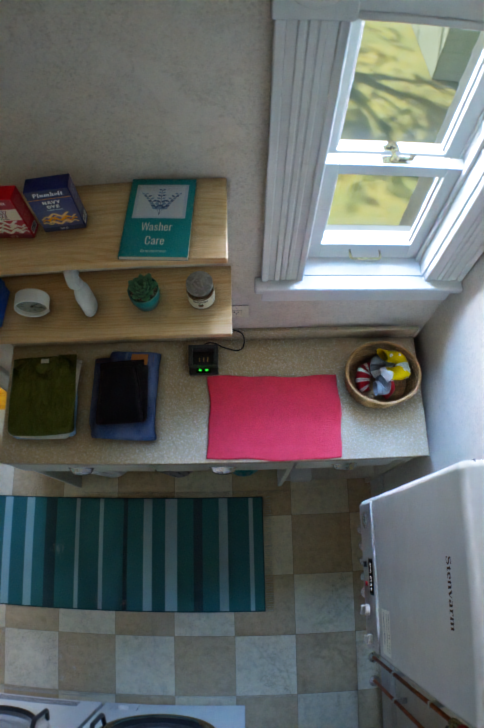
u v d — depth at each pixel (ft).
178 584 7.680
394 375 5.325
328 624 7.450
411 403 5.627
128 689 7.116
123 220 3.225
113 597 7.605
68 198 2.909
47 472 6.758
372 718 6.909
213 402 5.640
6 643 7.332
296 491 8.194
